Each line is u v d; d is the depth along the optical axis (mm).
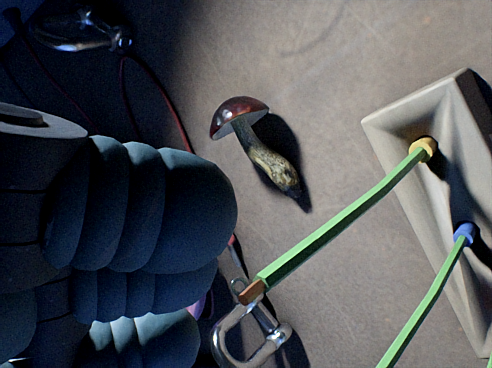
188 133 307
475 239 195
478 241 191
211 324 368
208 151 302
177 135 313
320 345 305
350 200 252
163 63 297
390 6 204
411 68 208
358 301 273
